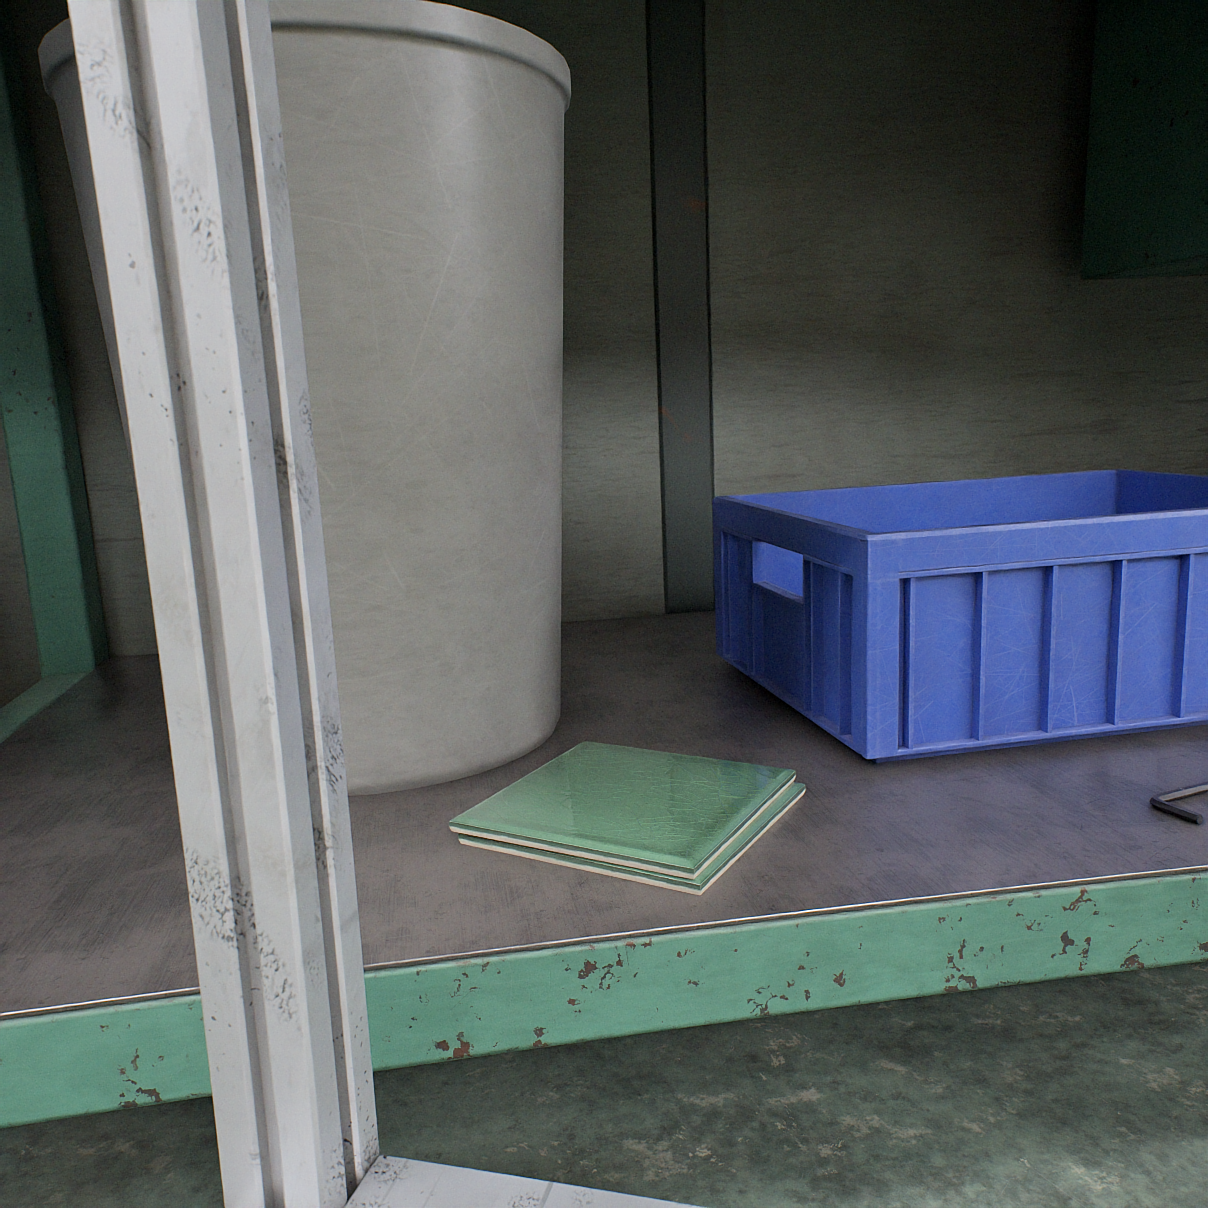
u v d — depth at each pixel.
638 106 1.092
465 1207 0.372
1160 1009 0.709
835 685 0.727
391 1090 0.658
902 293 1.173
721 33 1.092
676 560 1.185
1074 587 0.688
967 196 1.164
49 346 0.994
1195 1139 0.591
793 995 0.505
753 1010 0.503
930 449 1.211
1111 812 0.596
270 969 0.351
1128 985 0.738
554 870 0.552
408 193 0.596
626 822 0.569
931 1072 0.653
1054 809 0.603
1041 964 0.524
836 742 0.730
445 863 0.566
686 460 1.166
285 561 0.346
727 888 0.523
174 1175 0.597
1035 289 1.196
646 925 0.491
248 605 0.325
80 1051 0.454
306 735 0.357
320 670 0.357
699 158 1.109
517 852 0.570
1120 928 0.527
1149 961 0.534
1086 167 1.180
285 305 0.335
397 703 0.659
